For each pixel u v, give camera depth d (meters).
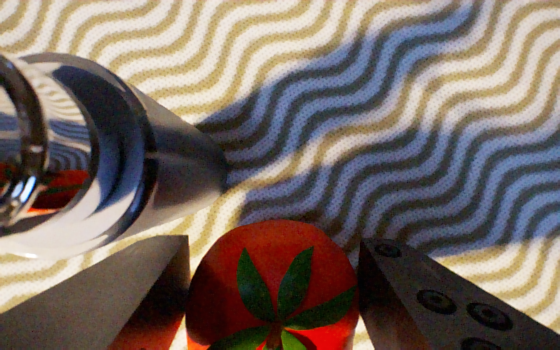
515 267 0.122
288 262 0.081
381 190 0.122
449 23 0.123
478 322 0.060
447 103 0.123
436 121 0.123
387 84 0.122
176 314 0.086
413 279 0.074
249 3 0.122
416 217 0.122
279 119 0.122
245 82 0.122
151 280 0.071
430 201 0.122
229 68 0.122
